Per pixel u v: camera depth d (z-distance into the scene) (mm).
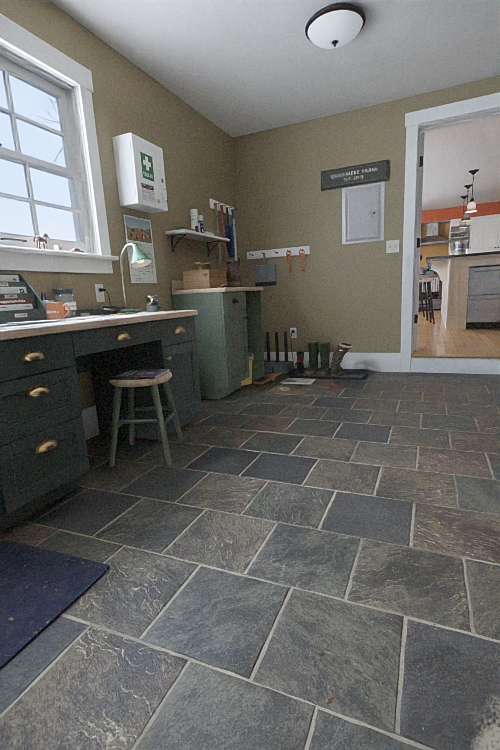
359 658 960
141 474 2014
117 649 1020
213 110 3646
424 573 1225
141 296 3020
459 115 3475
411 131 3631
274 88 3317
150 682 929
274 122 3969
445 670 923
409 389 3378
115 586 1241
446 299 6405
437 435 2326
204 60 2879
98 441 2523
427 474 1857
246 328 3591
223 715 849
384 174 3762
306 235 4187
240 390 3653
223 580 1240
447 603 1110
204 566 1311
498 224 9648
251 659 971
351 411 2863
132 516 1631
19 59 2137
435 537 1397
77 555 1404
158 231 3183
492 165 6559
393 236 3870
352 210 3952
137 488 1869
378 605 1114
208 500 1723
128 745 805
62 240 2425
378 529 1458
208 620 1091
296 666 947
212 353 3295
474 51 2975
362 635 1022
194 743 800
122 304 2837
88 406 2583
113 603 1173
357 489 1754
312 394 3388
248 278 4531
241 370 3542
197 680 927
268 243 4362
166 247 3285
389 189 3806
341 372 4035
